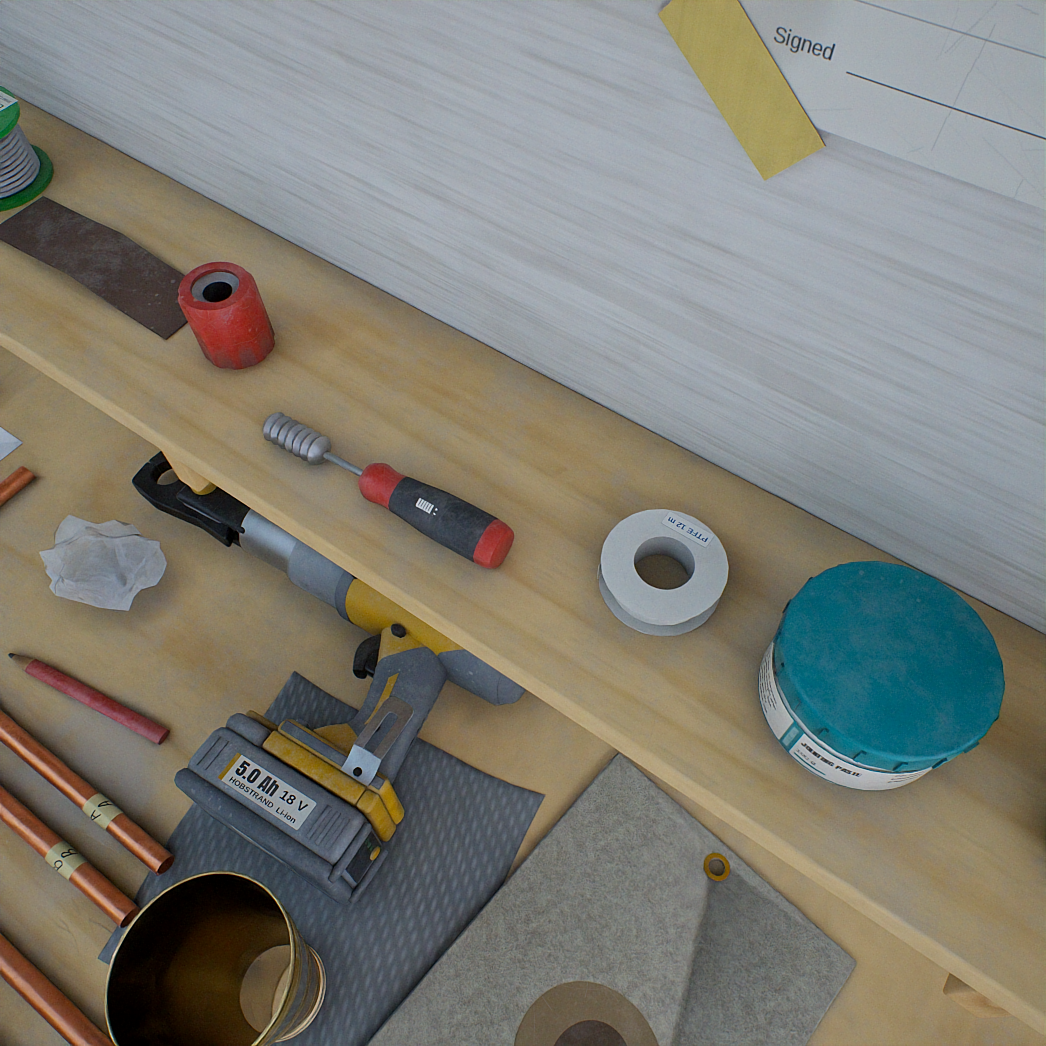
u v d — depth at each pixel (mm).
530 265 386
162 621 697
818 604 315
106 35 453
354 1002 556
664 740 341
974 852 319
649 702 349
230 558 726
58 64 504
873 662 304
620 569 363
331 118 394
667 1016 547
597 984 556
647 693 351
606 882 587
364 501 400
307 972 486
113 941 576
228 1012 532
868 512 373
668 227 324
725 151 287
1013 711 346
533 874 590
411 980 562
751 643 362
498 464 411
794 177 279
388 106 366
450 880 593
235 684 668
